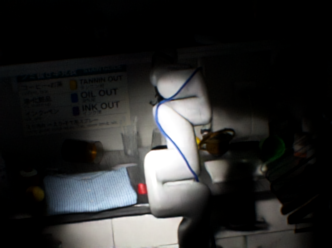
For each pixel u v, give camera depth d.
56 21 3.420
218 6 3.363
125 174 3.241
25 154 3.571
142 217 3.083
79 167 3.444
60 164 3.492
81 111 3.542
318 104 2.884
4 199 3.142
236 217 3.128
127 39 3.371
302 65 3.601
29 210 3.070
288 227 3.167
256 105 3.630
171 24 3.480
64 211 2.998
